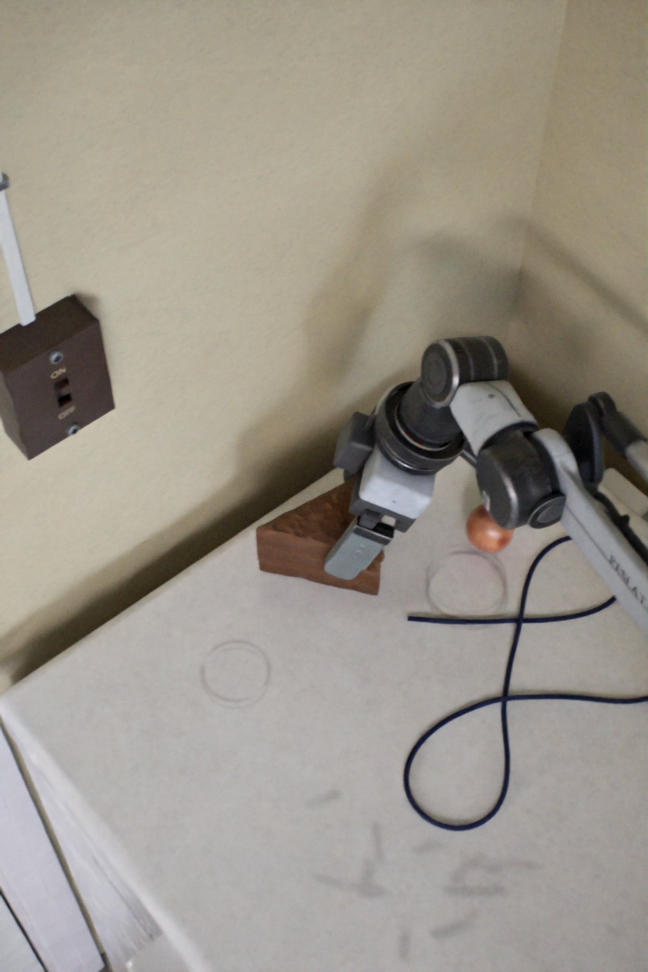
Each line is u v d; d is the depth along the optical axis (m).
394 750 1.056
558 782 1.041
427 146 1.067
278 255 1.032
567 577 1.146
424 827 1.020
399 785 1.040
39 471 1.012
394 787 1.039
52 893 1.514
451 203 1.146
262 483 1.250
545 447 0.877
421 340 1.271
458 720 1.071
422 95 1.018
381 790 1.037
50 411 0.918
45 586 1.121
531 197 1.230
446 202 1.140
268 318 1.079
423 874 1.000
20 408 0.895
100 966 1.784
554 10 1.058
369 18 0.920
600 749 1.056
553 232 1.234
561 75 1.113
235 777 1.044
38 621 1.150
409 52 0.973
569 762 1.050
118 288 0.934
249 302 1.047
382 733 1.065
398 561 1.156
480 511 1.132
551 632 1.116
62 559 1.111
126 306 0.952
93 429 1.022
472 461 1.003
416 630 1.117
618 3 1.019
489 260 1.256
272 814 1.026
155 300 0.969
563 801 1.032
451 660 1.101
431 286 1.217
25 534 1.053
